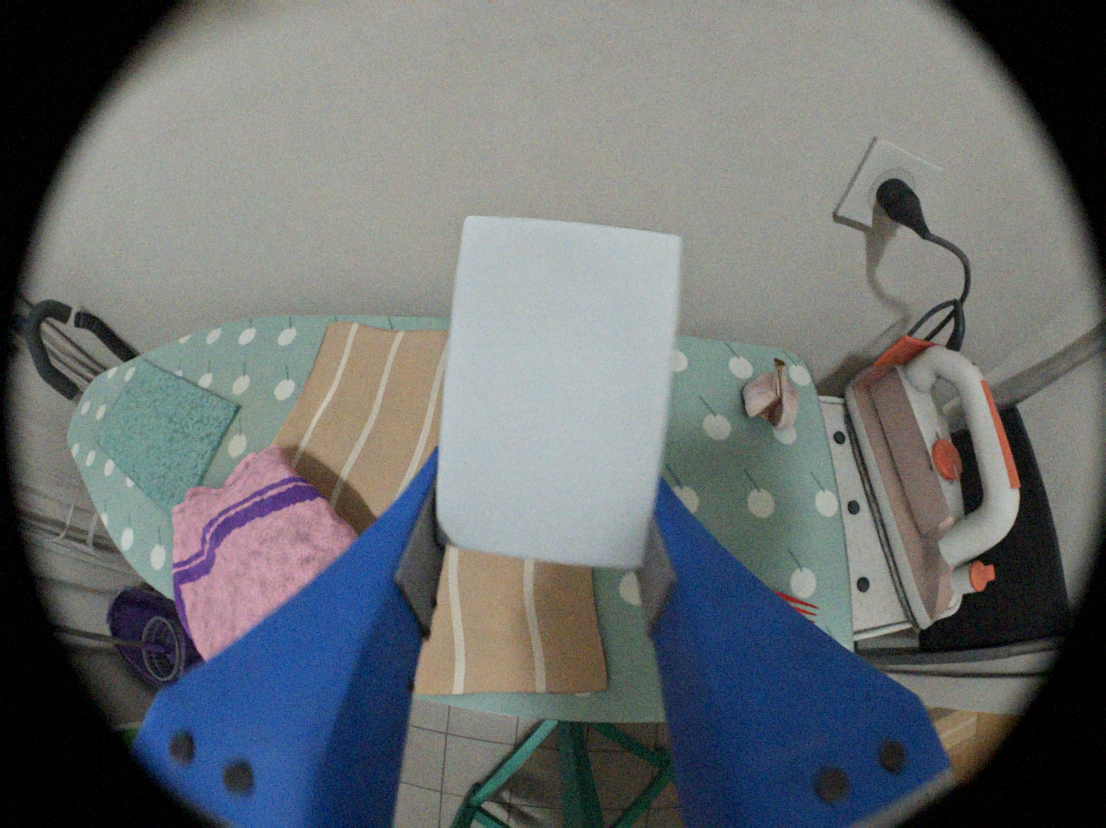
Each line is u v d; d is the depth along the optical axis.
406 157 0.271
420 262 0.381
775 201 0.276
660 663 0.060
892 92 0.161
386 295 0.429
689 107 0.220
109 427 0.304
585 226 0.069
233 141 0.229
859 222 0.262
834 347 0.432
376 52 0.187
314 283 0.410
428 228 0.340
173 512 0.257
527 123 0.245
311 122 0.230
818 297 0.364
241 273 0.388
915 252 0.277
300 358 0.363
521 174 0.286
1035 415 0.309
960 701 0.304
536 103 0.230
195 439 0.307
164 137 0.202
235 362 0.361
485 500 0.073
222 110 0.199
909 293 0.325
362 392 0.343
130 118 0.168
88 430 0.302
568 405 0.072
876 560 0.285
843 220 0.274
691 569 0.058
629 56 0.192
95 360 0.648
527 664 0.235
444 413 0.073
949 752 0.616
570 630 0.248
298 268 0.386
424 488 0.077
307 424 0.323
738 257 0.338
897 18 0.113
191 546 0.246
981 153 0.164
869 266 0.310
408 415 0.332
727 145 0.241
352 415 0.330
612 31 0.178
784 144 0.228
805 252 0.316
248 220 0.315
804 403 0.347
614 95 0.220
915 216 0.200
